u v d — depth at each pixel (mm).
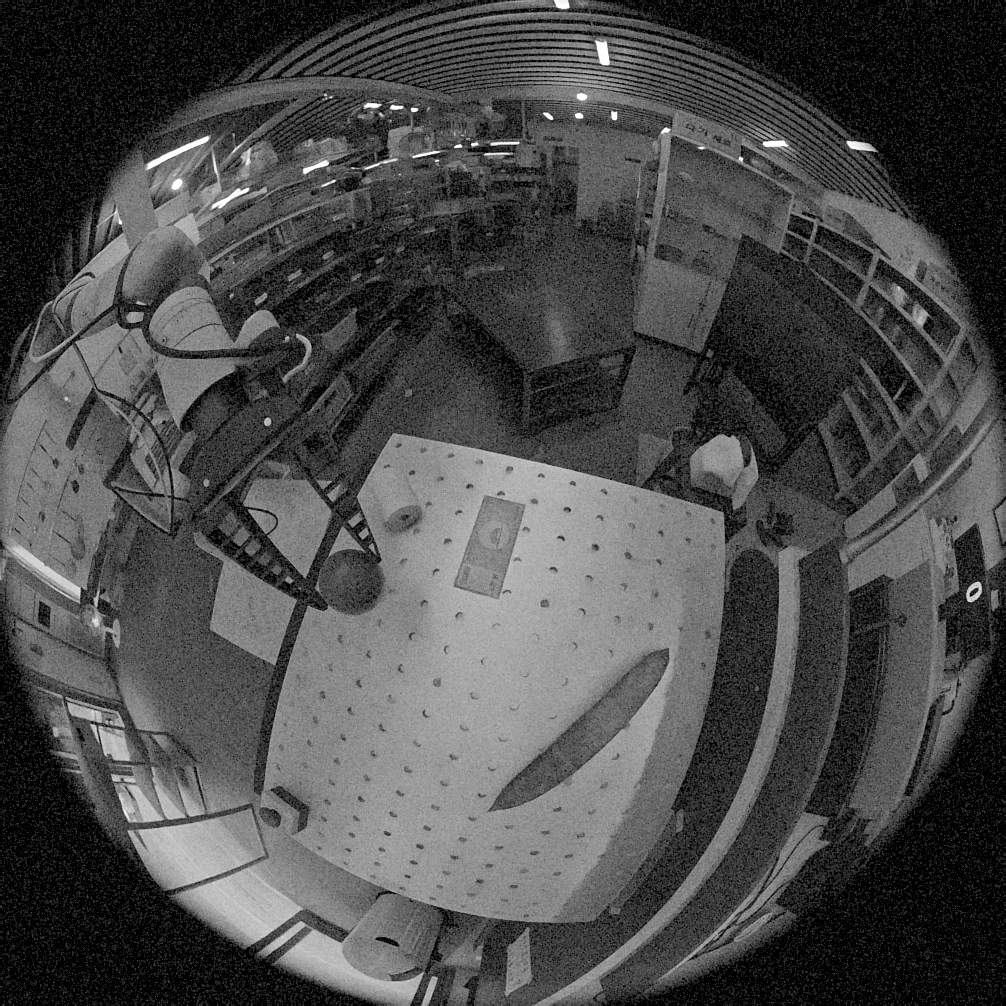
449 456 544
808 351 696
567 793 275
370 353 1512
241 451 157
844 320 416
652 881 138
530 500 489
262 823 505
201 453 138
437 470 522
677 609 394
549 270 2776
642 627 387
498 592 422
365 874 165
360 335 1318
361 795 266
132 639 875
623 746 305
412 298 1943
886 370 570
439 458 534
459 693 356
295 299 1088
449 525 473
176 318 88
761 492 1364
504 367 1595
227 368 134
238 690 924
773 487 1377
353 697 347
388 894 387
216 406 136
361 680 371
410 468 526
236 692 916
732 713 299
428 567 442
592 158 2685
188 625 1050
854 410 1032
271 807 184
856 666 147
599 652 376
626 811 251
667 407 1662
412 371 1869
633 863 179
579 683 357
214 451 144
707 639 366
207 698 855
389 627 400
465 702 350
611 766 291
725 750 261
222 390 139
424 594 423
